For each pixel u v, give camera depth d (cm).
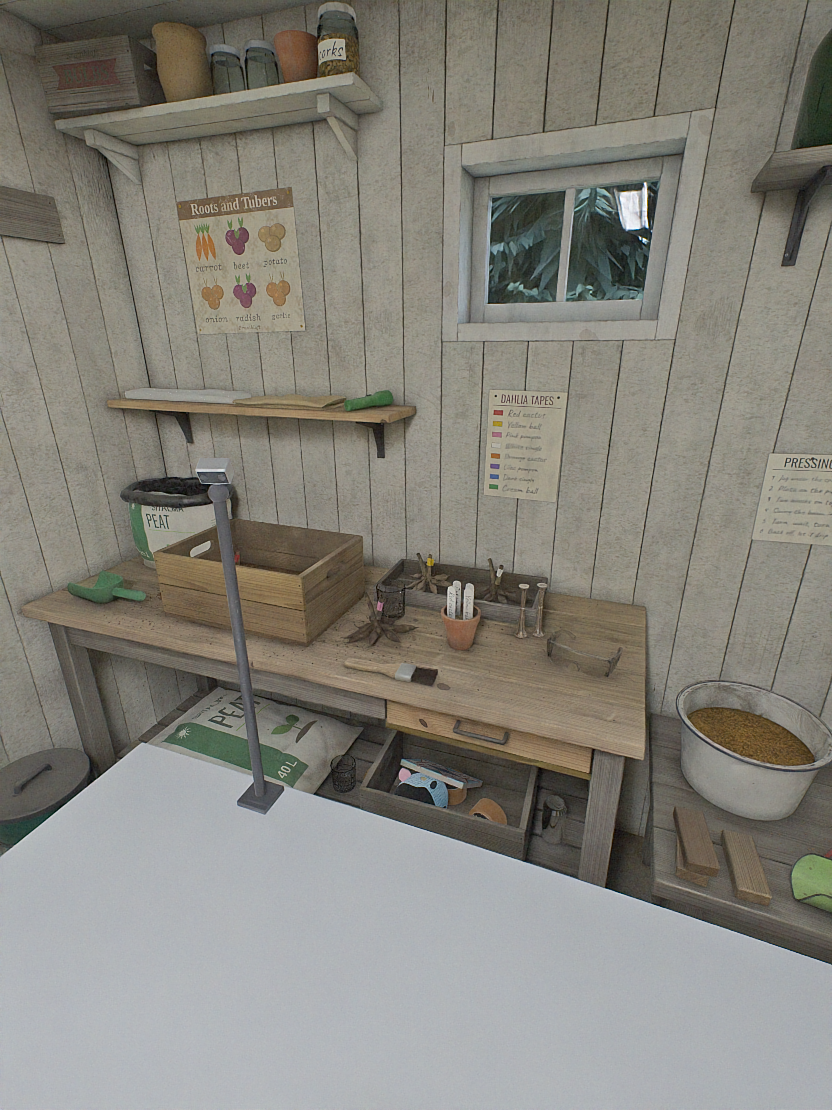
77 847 91.5
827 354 125.0
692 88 117.9
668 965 74.2
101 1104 61.9
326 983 72.2
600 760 113.9
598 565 160.1
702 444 139.8
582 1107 61.1
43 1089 63.2
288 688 141.1
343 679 126.3
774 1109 61.3
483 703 117.0
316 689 137.7
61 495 170.1
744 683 150.8
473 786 164.4
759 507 140.0
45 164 155.1
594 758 114.5
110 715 197.9
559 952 75.5
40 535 165.7
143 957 75.5
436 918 79.8
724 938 77.4
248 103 135.3
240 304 171.6
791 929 110.7
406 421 165.7
